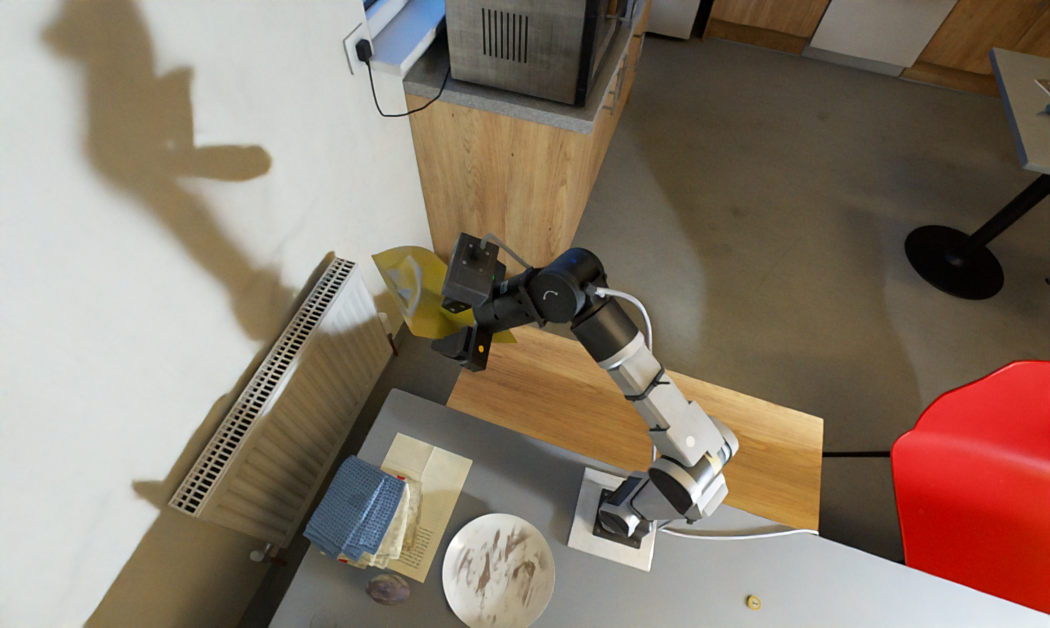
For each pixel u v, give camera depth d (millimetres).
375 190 1431
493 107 1344
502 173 1534
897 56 2775
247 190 957
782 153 2558
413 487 944
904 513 1177
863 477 1688
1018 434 1209
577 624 834
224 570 1261
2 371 632
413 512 925
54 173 623
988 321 2019
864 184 2441
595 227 2284
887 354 1939
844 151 2570
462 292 517
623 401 1358
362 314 1377
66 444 748
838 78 2918
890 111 2755
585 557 890
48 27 567
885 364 1916
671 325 2010
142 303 808
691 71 2939
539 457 985
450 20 1214
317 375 1235
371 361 1534
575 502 940
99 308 737
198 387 988
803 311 2045
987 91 2807
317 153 1128
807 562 882
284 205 1075
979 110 2770
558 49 1180
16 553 718
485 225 1769
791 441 1296
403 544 897
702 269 2158
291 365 1117
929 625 827
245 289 1037
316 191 1169
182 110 770
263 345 1152
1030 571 1121
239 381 1106
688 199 2379
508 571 872
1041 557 1135
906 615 835
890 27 2676
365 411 1820
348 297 1268
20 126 572
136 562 958
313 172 1136
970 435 1247
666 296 2084
